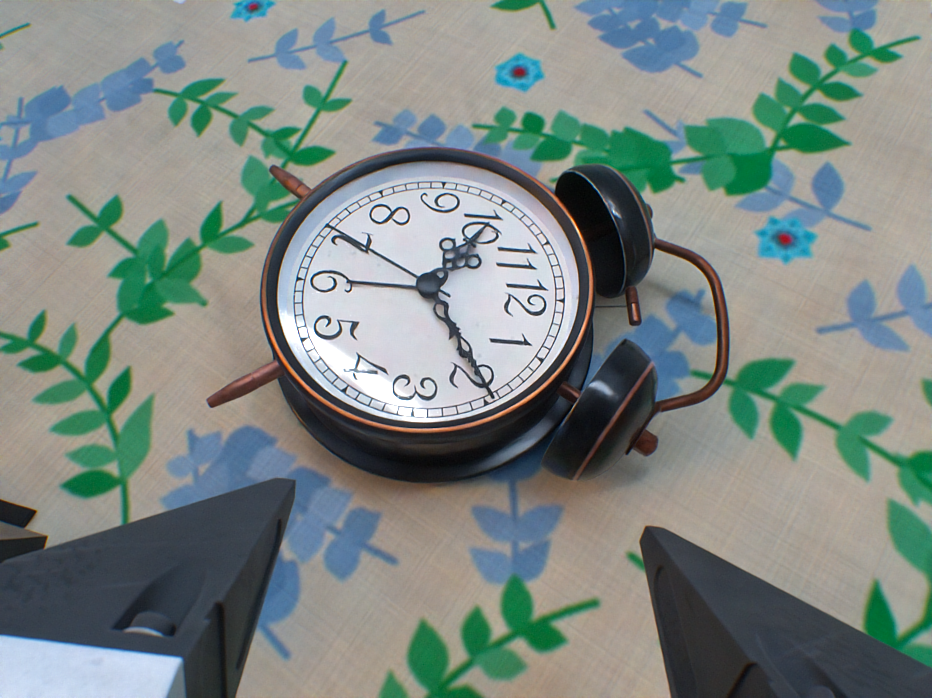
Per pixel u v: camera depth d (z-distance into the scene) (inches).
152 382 11.13
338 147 12.89
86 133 13.75
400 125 12.98
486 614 9.11
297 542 9.77
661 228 11.42
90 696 2.77
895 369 9.98
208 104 13.74
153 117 13.75
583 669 8.71
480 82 13.25
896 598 8.69
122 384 11.17
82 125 13.87
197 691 3.34
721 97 12.51
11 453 10.83
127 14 15.26
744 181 11.66
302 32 14.39
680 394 10.15
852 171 11.54
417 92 13.30
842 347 10.21
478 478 9.91
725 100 12.47
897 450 9.48
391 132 12.92
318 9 14.65
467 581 9.32
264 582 4.89
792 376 10.10
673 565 5.08
